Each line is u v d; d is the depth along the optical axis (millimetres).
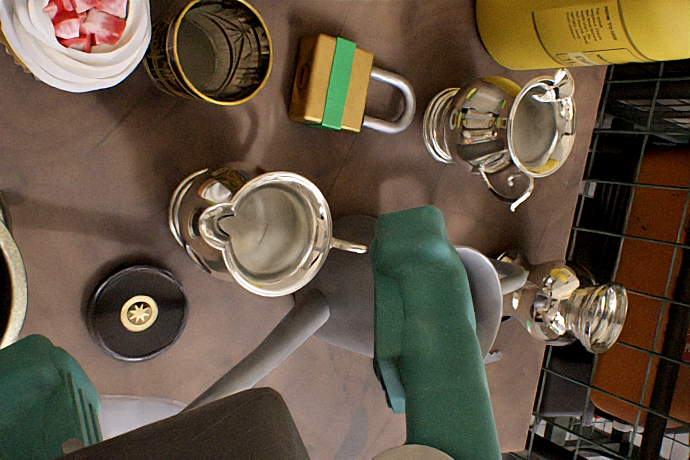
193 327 397
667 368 761
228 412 68
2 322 236
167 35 313
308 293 406
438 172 482
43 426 131
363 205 450
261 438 65
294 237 360
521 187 532
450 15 464
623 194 928
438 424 108
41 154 337
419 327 125
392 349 123
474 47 481
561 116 426
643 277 793
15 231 336
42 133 336
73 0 290
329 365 457
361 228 416
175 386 397
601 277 1008
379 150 450
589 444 1486
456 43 471
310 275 335
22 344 143
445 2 460
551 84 410
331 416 465
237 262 316
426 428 108
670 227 774
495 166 434
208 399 298
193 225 334
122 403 380
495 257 529
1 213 323
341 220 432
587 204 963
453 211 496
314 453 462
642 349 610
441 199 488
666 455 2263
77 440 73
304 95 392
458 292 133
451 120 431
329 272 402
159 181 371
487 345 393
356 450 482
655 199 792
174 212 370
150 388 389
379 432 492
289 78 404
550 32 429
